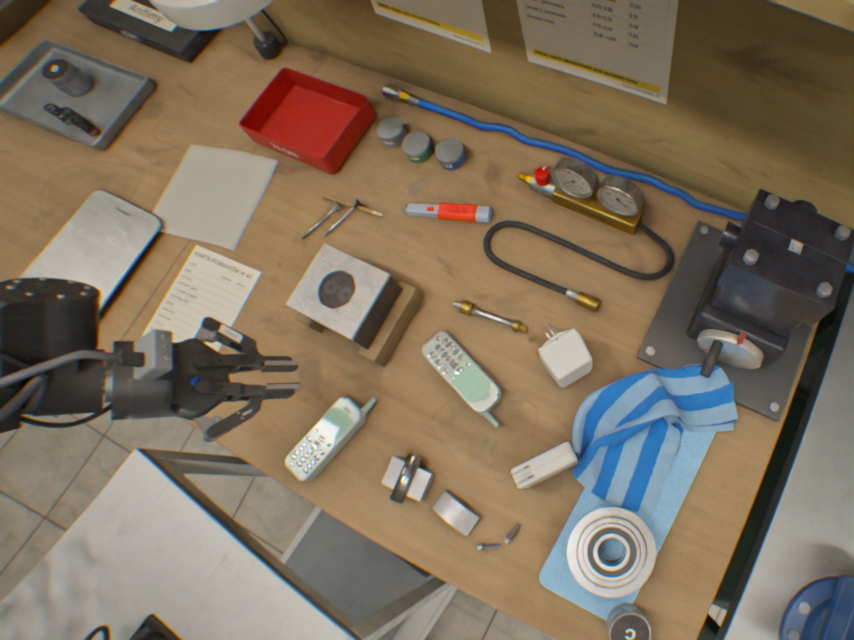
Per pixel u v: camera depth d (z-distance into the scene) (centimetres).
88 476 155.8
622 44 60.2
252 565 64.8
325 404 72.5
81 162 85.3
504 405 72.4
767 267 52.1
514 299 76.8
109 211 80.2
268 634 62.4
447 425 71.6
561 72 69.7
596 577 61.0
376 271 67.9
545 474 61.4
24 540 150.3
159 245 80.2
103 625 58.0
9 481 155.6
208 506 68.8
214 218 81.3
